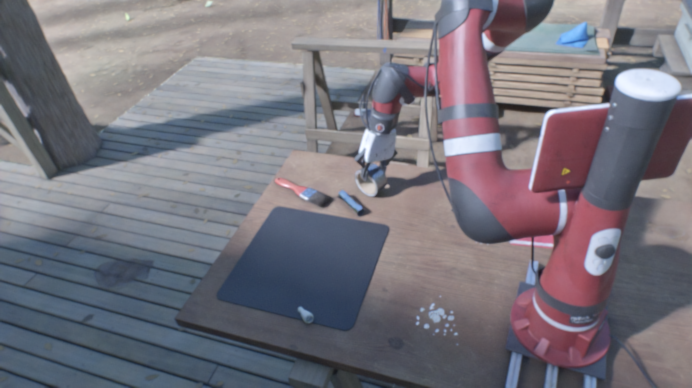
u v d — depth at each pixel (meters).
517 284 1.186
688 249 1.231
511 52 2.941
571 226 0.859
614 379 0.982
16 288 2.339
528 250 1.269
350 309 1.163
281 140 3.188
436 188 1.495
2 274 2.420
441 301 1.164
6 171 3.167
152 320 2.128
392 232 1.360
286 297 1.206
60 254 2.501
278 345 1.104
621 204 0.766
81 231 2.629
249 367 1.913
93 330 2.110
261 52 4.346
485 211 0.852
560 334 0.972
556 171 0.779
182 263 2.385
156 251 2.467
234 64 4.194
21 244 2.585
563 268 0.906
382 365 1.045
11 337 2.115
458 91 0.857
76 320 2.161
